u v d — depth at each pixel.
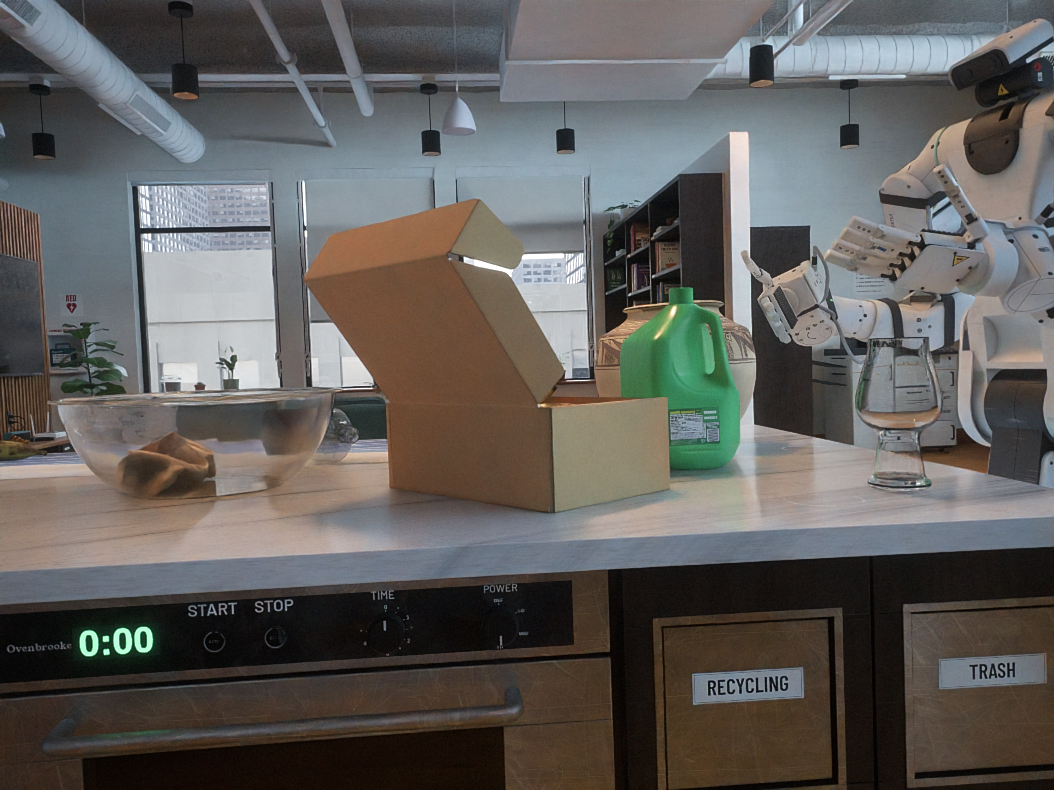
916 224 1.634
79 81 5.266
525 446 0.951
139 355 8.098
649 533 0.808
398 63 6.565
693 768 0.840
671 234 6.118
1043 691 0.867
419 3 6.166
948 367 7.944
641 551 0.798
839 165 8.528
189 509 1.039
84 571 0.757
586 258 8.476
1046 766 0.873
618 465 0.996
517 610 0.814
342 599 0.800
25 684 0.779
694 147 8.398
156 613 0.786
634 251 6.999
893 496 0.963
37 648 0.778
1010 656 0.862
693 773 0.840
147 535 0.886
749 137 8.439
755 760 0.845
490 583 0.811
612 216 8.359
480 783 0.858
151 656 0.787
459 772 0.856
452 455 1.050
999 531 0.827
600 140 8.317
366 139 8.131
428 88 6.612
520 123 8.246
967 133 1.464
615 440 0.992
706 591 0.828
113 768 0.827
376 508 0.998
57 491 1.239
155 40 6.444
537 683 0.818
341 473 1.325
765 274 1.548
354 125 8.116
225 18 6.315
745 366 1.435
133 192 8.090
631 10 4.675
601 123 8.311
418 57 6.622
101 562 0.769
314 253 8.196
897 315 1.700
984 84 1.455
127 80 5.644
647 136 8.354
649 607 0.824
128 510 1.048
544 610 0.816
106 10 6.120
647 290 6.665
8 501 1.159
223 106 8.009
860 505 0.915
